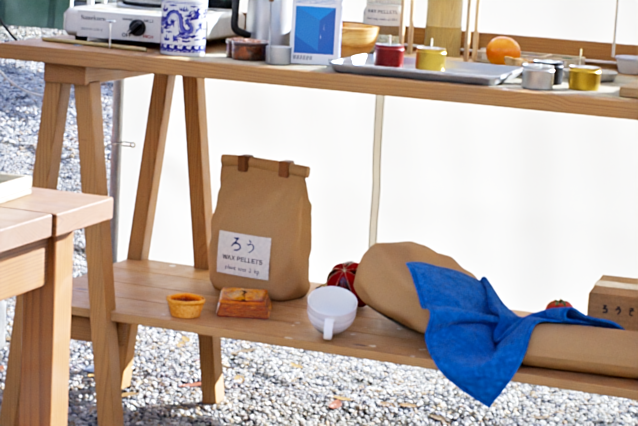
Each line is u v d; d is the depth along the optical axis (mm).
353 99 3860
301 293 3620
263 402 3950
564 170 3731
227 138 3980
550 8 3671
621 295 3310
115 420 3448
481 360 3205
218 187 4021
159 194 4055
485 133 3768
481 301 3368
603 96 3020
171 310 3414
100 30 3435
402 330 3411
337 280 3536
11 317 4568
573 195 3734
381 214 3889
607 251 3719
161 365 4210
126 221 4081
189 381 4081
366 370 4250
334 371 4237
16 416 3522
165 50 3315
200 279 3754
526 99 3025
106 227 3414
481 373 3159
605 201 3709
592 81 3086
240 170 3630
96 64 3306
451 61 3313
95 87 3373
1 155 7162
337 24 3269
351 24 3491
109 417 3443
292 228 3565
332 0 3262
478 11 3392
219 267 3621
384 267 3359
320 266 3953
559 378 3130
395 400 4025
